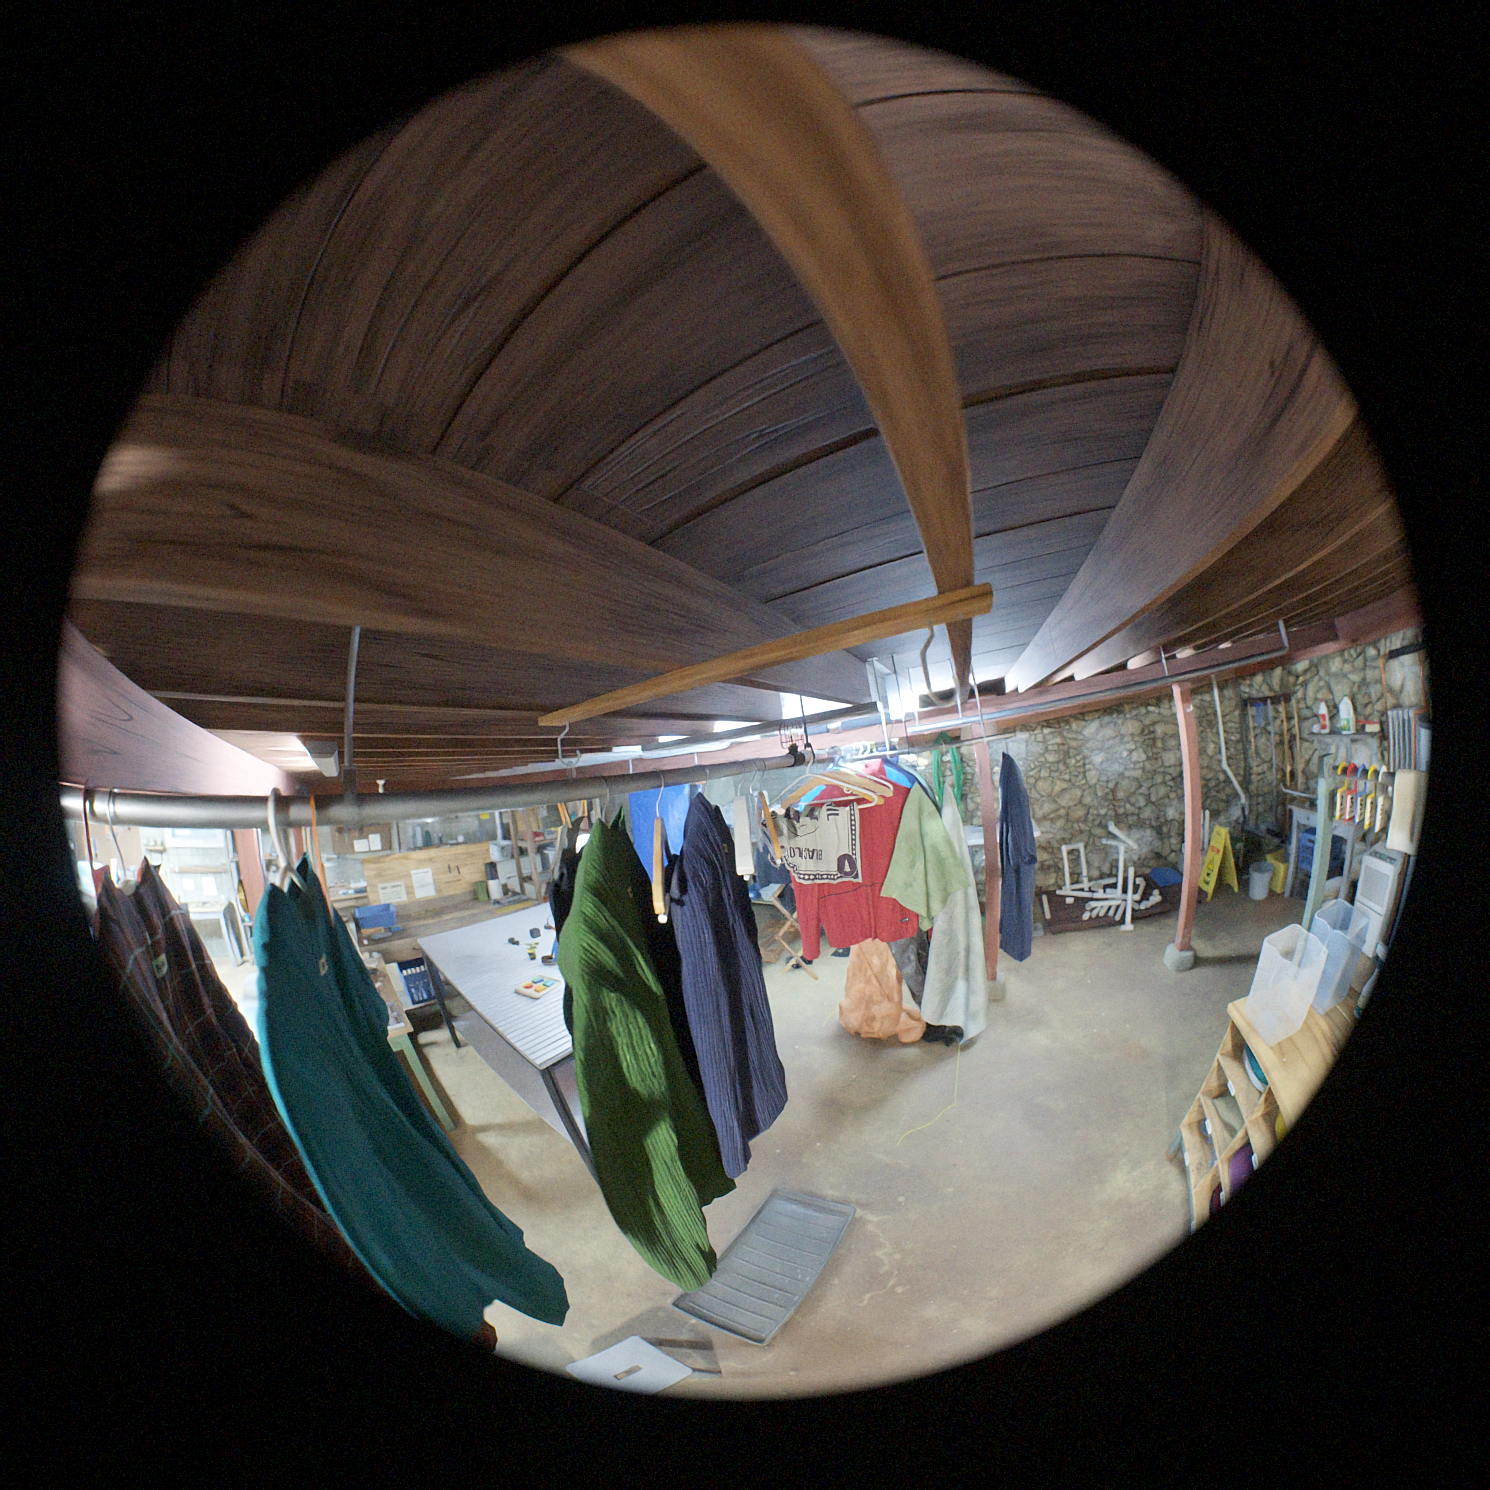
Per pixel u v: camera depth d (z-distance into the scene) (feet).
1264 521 0.774
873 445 1.239
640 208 0.365
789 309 0.674
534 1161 2.888
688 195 0.333
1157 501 1.014
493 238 0.310
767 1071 1.923
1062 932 7.443
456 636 1.044
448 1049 5.237
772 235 0.203
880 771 5.219
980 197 0.245
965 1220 1.441
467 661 2.093
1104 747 9.459
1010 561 2.271
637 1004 1.192
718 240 0.461
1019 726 11.261
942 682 8.302
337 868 9.567
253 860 1.992
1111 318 0.431
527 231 0.327
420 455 0.836
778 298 0.639
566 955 1.153
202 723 0.985
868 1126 3.730
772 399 1.009
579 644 1.366
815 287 0.268
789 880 9.354
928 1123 3.439
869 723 7.235
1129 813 8.652
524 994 4.420
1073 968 5.827
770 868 9.620
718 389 0.948
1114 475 1.192
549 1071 3.020
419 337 0.471
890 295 0.269
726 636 2.253
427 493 0.873
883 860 4.666
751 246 0.483
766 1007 2.139
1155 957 4.519
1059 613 3.217
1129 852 8.438
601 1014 1.014
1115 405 0.775
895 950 5.815
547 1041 3.396
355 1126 0.240
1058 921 7.675
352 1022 0.689
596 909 1.259
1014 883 3.472
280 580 0.495
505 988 4.572
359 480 0.667
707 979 1.584
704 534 1.786
